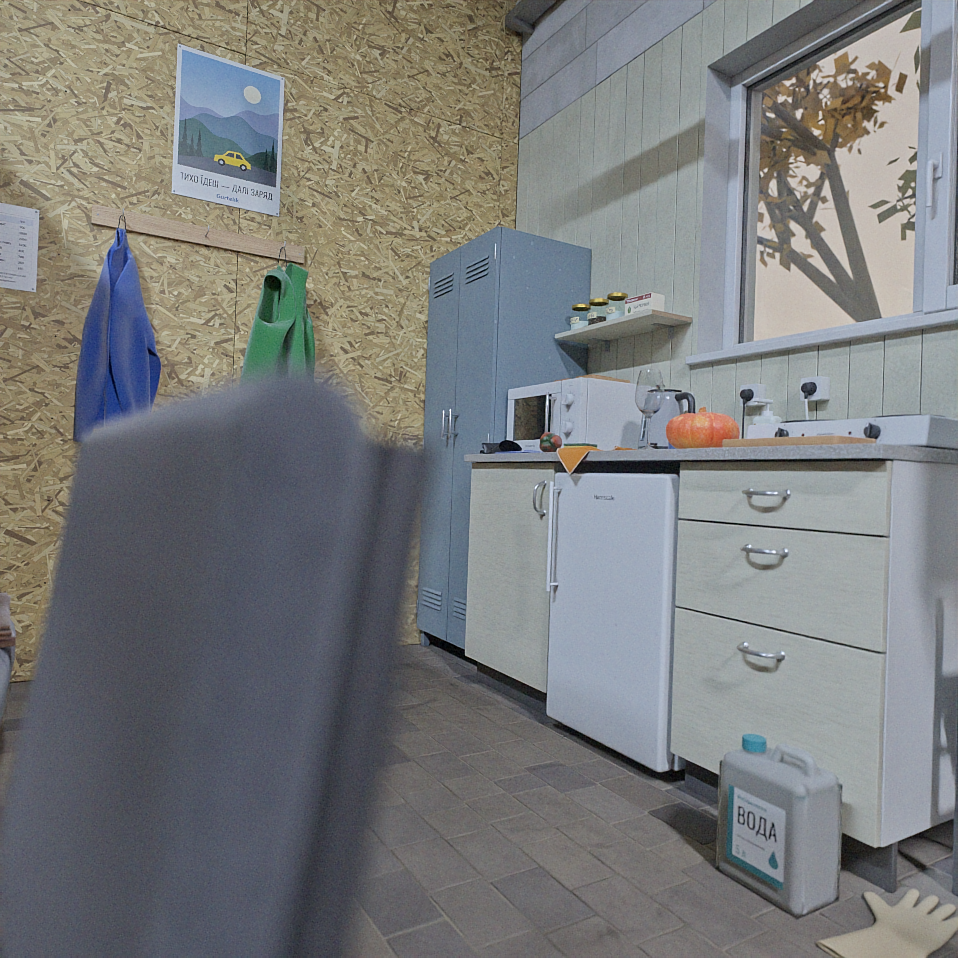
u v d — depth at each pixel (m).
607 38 3.036
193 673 0.162
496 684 2.653
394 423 3.278
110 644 0.260
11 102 2.516
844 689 1.429
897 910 1.318
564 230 3.249
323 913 0.167
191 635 0.166
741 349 2.338
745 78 2.556
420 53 3.326
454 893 1.340
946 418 1.527
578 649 2.128
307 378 0.173
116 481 0.303
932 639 1.459
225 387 0.191
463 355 3.027
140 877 0.168
